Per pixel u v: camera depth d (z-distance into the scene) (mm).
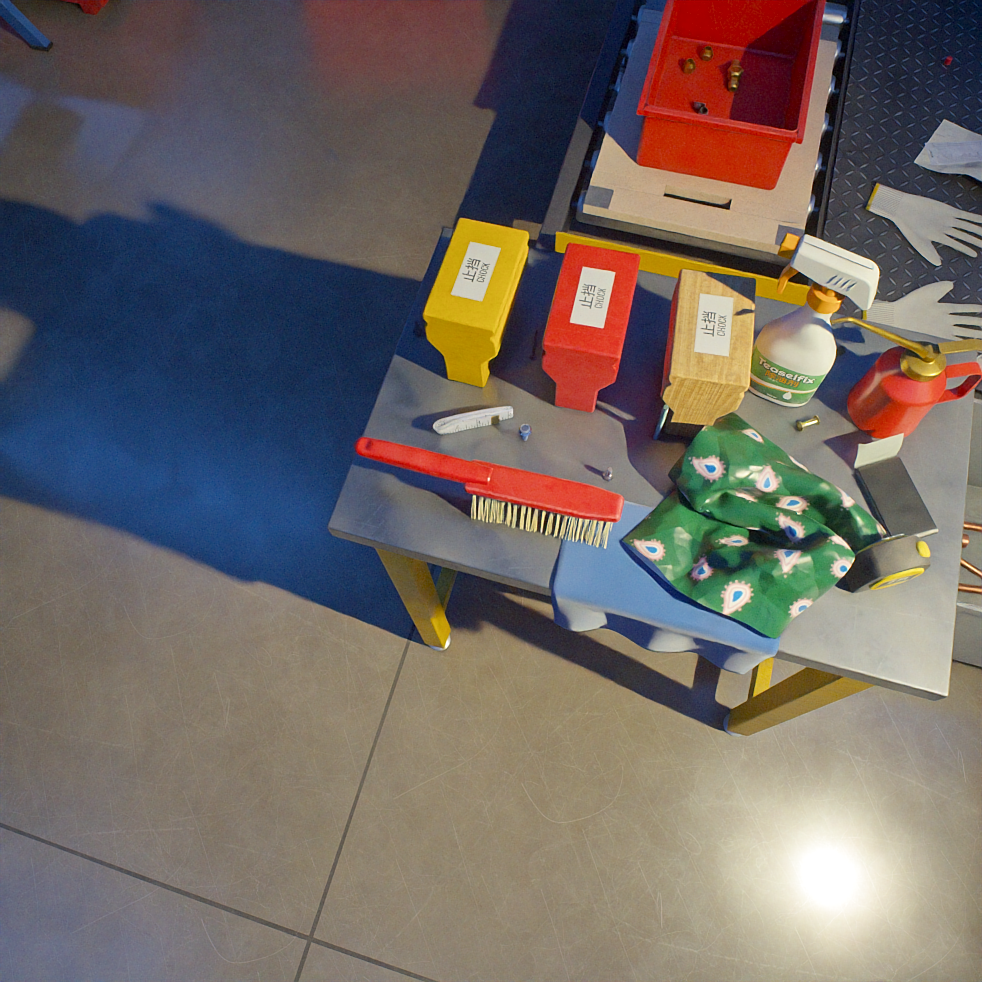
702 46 1715
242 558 1639
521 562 862
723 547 840
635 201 1569
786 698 1123
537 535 872
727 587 805
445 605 1455
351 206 1966
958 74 1699
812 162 1589
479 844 1422
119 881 1421
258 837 1440
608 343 812
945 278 1507
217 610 1601
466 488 834
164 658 1569
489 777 1464
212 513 1679
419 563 1099
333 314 1851
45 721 1532
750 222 1540
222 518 1674
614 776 1455
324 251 1919
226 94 2128
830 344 822
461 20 2196
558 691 1516
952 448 890
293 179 2007
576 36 2155
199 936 1383
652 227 1594
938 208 1556
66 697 1547
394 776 1471
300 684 1540
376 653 1556
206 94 2131
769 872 1385
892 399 836
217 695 1538
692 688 1508
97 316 1877
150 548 1655
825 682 975
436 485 899
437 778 1466
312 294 1874
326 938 1375
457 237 868
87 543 1665
